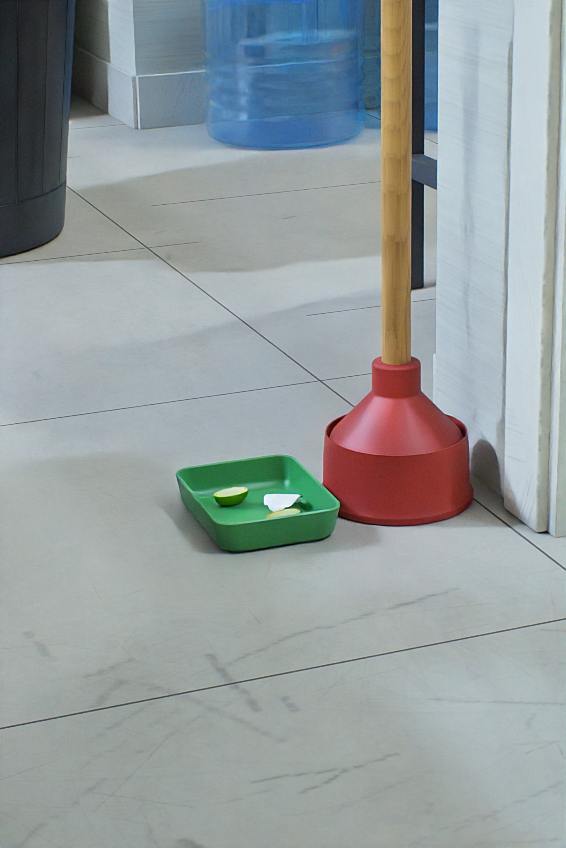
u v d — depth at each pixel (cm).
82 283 237.5
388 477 162.4
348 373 202.4
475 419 172.3
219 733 130.4
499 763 125.9
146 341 214.4
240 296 230.7
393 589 151.6
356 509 164.4
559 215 152.1
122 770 126.0
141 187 286.8
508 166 159.6
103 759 127.4
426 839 117.5
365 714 132.5
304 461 178.4
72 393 198.1
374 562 156.6
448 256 172.8
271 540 158.9
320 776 124.8
